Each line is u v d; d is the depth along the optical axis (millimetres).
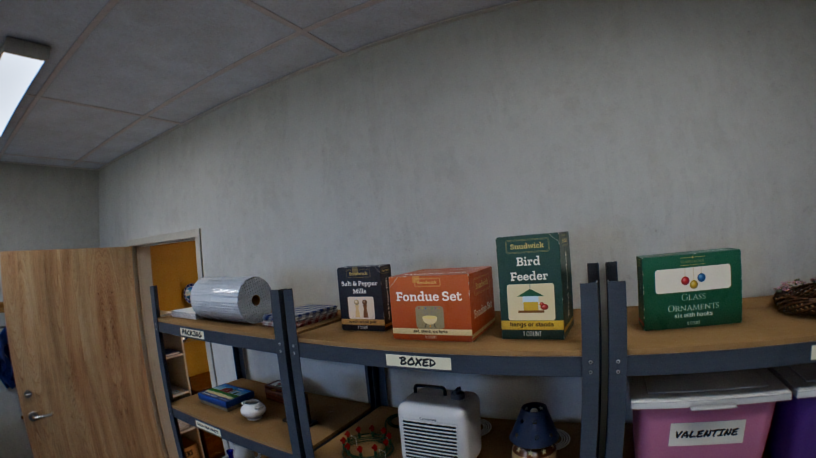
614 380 704
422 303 972
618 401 698
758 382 627
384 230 1487
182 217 2116
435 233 1394
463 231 1347
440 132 1383
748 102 918
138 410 2286
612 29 1103
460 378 1349
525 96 1244
